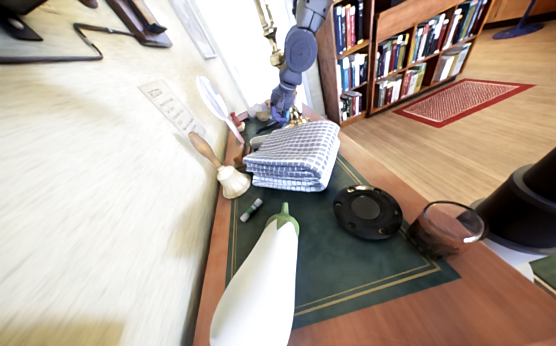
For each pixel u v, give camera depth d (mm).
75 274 136
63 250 135
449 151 1168
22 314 108
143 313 169
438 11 1257
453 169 1065
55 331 116
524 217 299
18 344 102
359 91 1781
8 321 102
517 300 120
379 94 1673
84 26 240
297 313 164
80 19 243
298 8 216
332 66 1479
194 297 232
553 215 265
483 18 1366
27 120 147
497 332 114
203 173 391
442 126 1352
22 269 114
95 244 155
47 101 166
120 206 189
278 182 285
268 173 286
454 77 1719
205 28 1370
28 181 133
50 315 117
